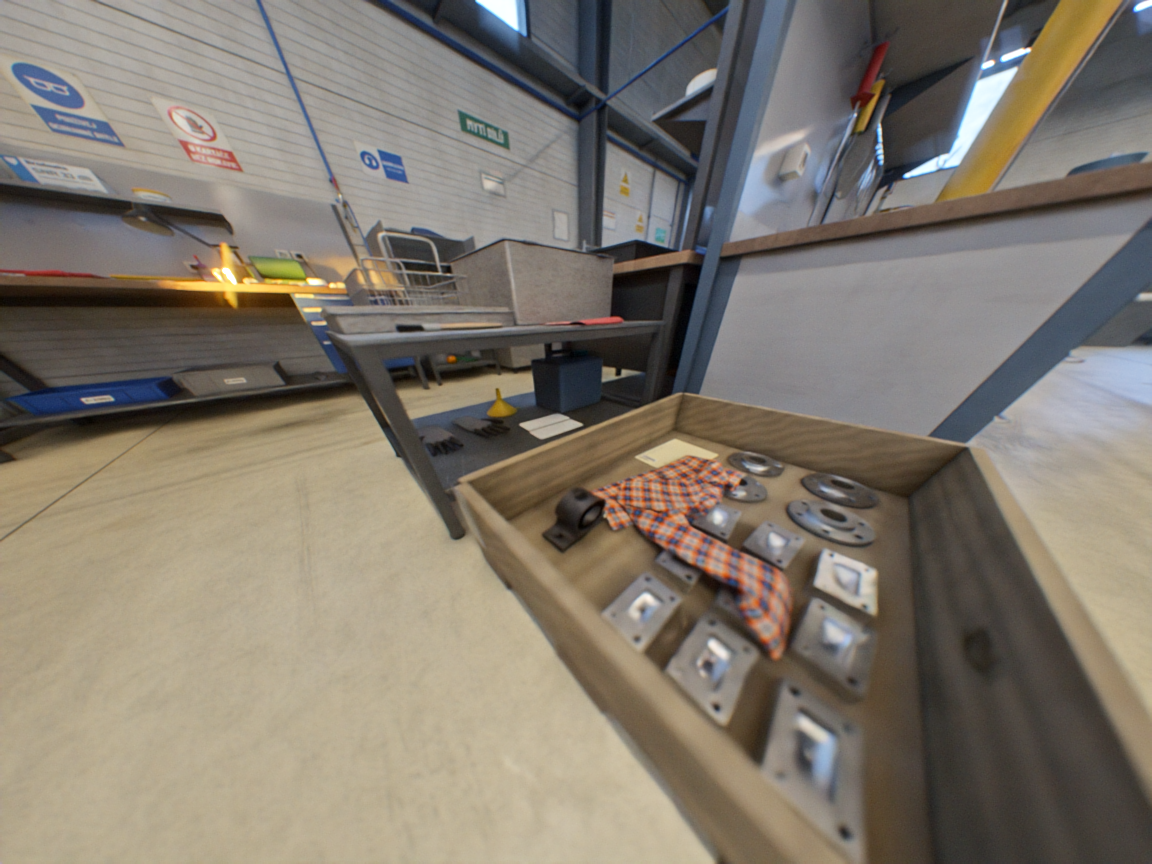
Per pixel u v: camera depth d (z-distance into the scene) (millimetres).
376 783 309
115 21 1156
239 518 740
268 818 289
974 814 195
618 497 580
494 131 2163
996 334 479
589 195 2777
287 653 433
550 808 290
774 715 257
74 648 448
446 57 1821
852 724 249
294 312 1882
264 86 1442
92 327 1425
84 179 1166
